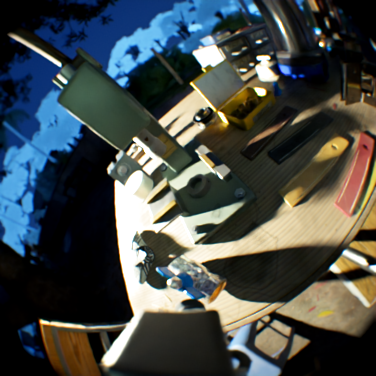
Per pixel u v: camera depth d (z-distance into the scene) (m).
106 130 0.105
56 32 1.105
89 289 1.336
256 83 0.304
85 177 3.458
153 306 0.179
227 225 0.189
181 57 4.602
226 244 0.176
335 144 0.130
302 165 0.159
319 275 0.088
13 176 9.756
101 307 1.254
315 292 0.425
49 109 10.106
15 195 10.196
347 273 0.290
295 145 0.174
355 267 0.269
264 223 0.161
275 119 0.216
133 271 0.219
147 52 19.171
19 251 7.260
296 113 0.196
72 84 0.068
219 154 0.261
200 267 0.153
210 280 0.131
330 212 0.111
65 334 0.155
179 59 4.665
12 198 9.917
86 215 2.956
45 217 3.930
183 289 0.115
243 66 0.341
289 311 0.456
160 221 0.201
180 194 0.247
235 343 0.279
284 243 0.134
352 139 0.112
